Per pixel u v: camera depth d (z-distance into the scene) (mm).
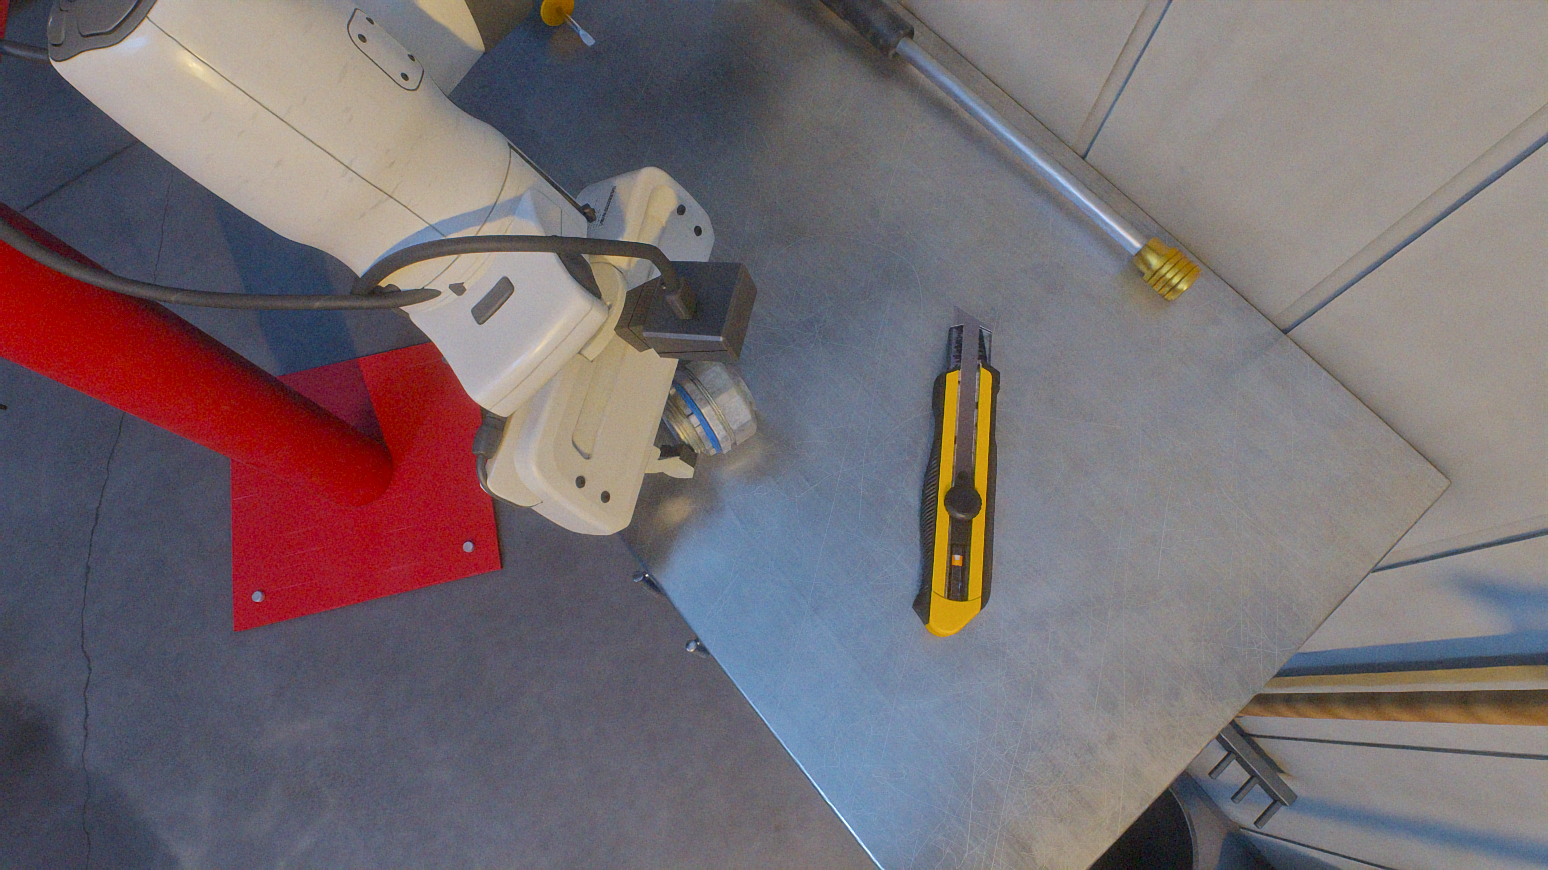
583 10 610
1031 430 491
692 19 605
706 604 458
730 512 476
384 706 1278
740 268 346
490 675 1292
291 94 242
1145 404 495
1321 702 685
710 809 1222
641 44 597
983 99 576
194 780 1243
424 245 271
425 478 1392
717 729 1261
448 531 1360
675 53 594
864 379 503
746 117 573
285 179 256
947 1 572
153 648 1312
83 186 1628
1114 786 423
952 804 421
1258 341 509
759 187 553
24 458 1428
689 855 1201
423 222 287
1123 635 449
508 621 1321
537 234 300
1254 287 513
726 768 1241
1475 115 349
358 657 1304
